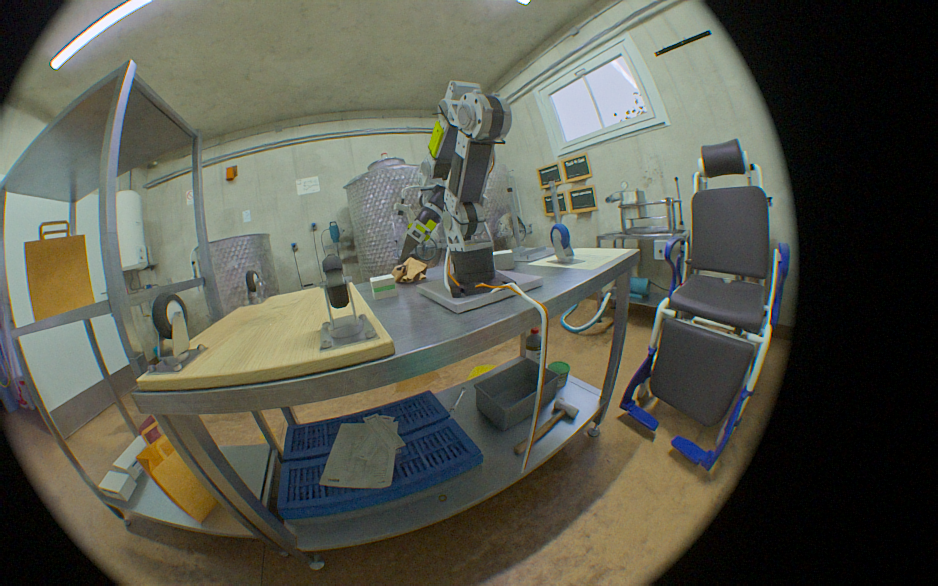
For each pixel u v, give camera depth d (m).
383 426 0.696
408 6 1.152
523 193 2.590
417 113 3.089
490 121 0.299
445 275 0.486
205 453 0.246
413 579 0.271
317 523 0.384
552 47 1.337
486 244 0.460
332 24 1.264
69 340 0.711
